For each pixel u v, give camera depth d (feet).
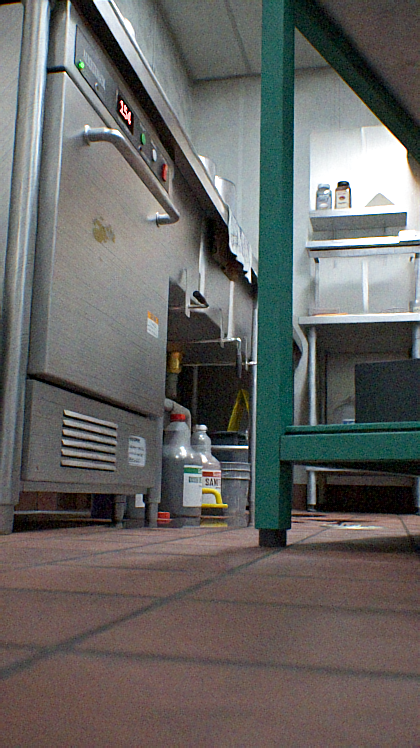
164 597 1.447
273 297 3.178
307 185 14.362
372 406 3.401
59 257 3.794
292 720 0.667
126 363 4.742
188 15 13.178
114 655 0.917
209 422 14.033
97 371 4.268
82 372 4.058
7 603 1.320
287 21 3.406
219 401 14.055
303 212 14.290
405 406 3.313
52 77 3.906
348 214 13.129
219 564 2.179
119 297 4.635
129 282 4.819
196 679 0.807
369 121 14.288
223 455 10.089
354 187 14.140
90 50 4.223
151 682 0.789
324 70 14.674
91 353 4.185
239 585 1.674
